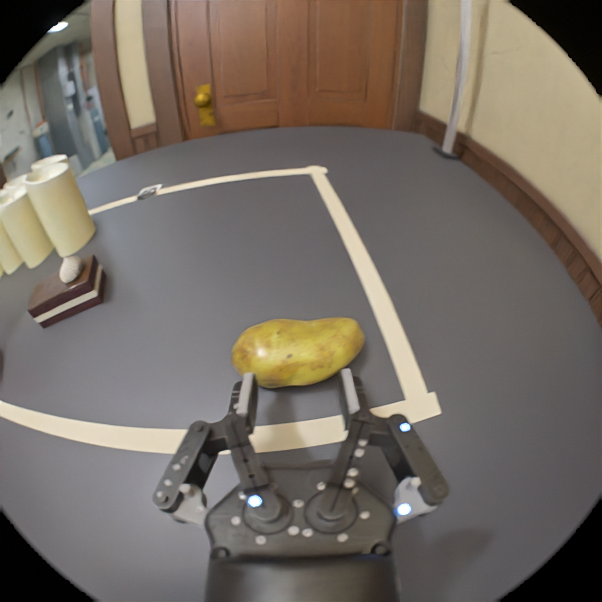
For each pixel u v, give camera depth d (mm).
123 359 225
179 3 339
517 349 224
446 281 287
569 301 264
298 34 525
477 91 449
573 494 91
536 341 227
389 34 520
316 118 789
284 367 181
